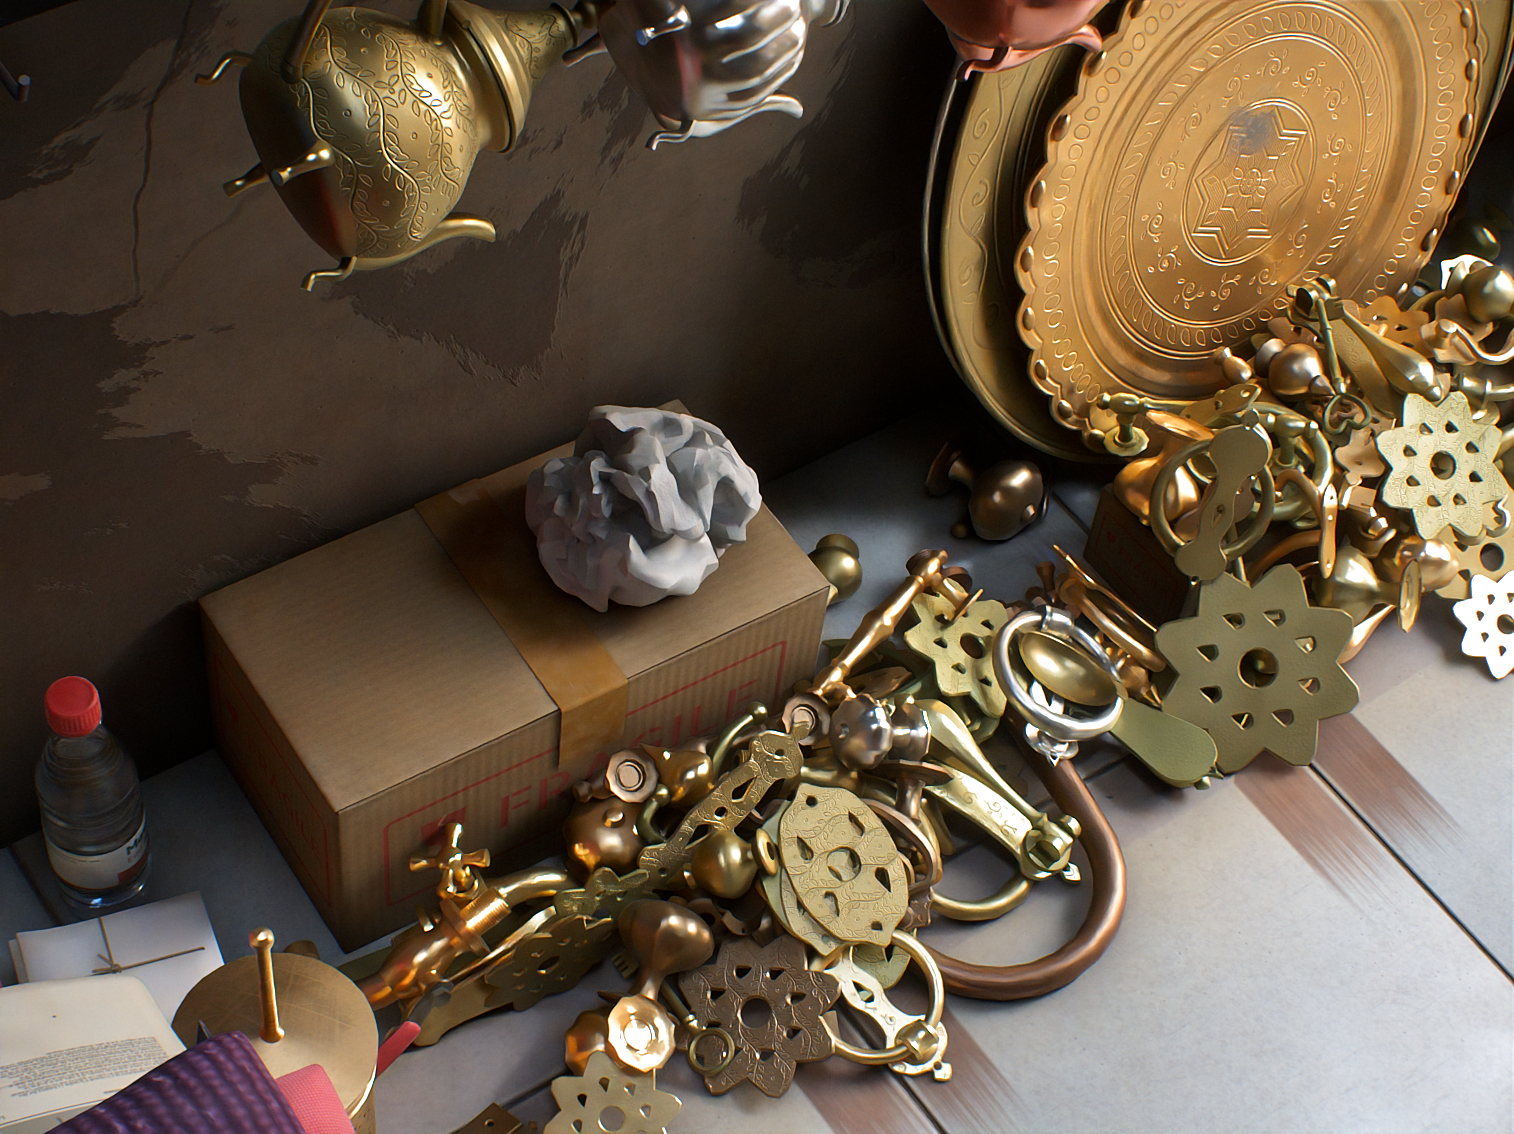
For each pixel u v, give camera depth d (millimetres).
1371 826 1880
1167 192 1922
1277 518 1915
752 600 1740
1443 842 1876
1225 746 1892
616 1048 1648
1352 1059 1759
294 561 1726
